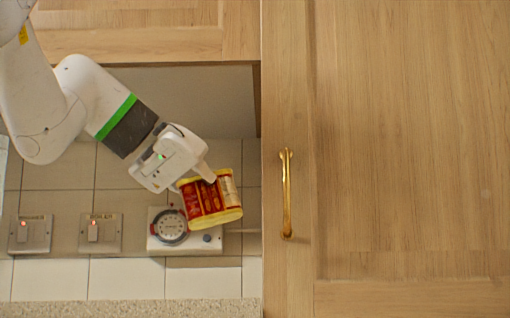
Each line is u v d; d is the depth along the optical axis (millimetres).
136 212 2225
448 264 1555
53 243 2200
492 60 1692
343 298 1531
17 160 2281
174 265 2175
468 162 1618
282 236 1569
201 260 2178
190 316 1488
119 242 2184
